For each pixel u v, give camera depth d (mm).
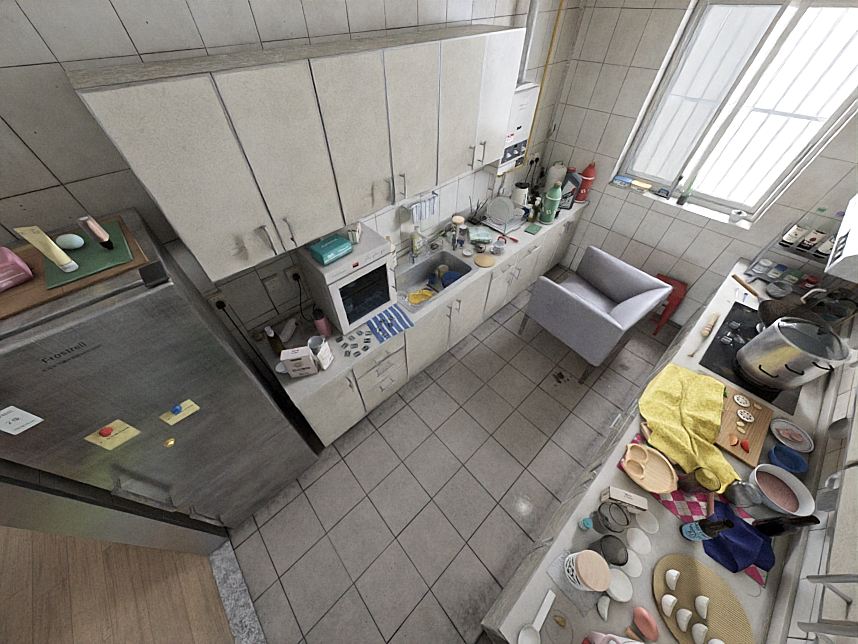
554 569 1111
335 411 1912
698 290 2644
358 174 1400
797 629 956
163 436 1136
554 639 996
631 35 2175
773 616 1021
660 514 1222
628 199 2694
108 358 870
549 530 1617
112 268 898
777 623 996
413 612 1607
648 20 2079
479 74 1556
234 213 1139
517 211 2688
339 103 1177
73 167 1028
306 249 1634
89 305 827
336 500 1957
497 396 2430
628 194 2676
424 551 1776
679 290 2585
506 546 1787
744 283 1893
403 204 2125
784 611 1003
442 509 1915
